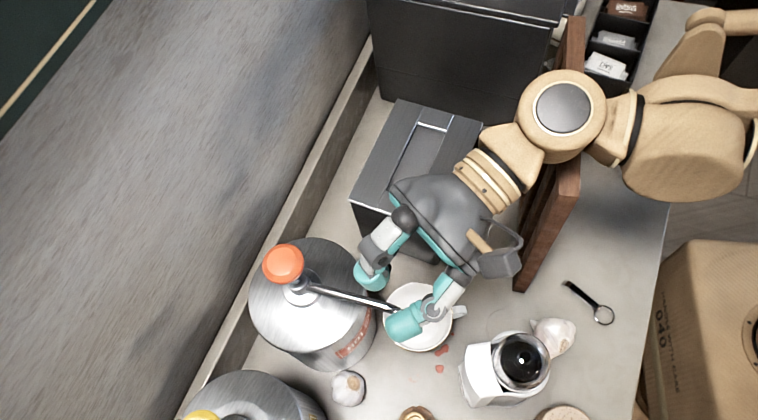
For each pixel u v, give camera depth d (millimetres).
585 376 750
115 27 418
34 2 336
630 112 417
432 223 429
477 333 793
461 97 902
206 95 556
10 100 339
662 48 987
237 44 581
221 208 652
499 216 874
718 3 2107
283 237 807
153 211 530
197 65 527
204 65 538
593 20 1035
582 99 422
